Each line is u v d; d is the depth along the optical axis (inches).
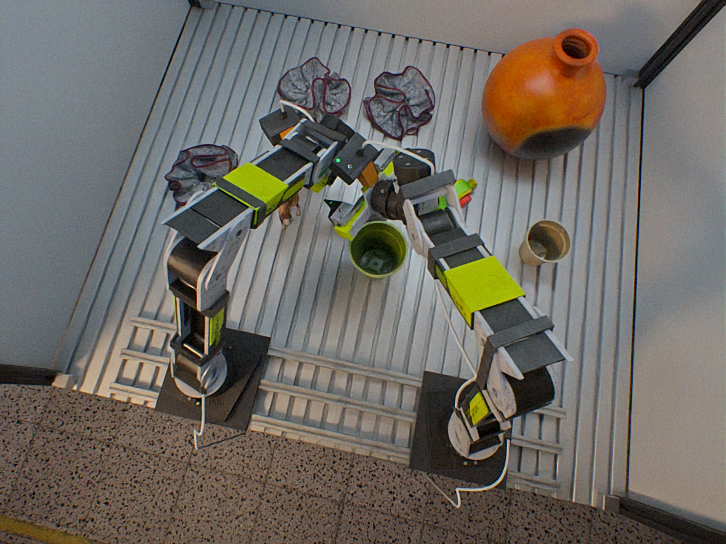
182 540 63.81
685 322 31.96
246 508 65.01
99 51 34.49
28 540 63.59
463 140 42.44
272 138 32.19
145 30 39.65
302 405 35.80
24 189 30.12
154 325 36.72
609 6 38.02
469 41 44.54
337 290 38.40
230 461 66.69
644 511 30.46
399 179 26.22
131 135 40.78
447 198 26.11
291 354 36.22
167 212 40.13
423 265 39.56
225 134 42.32
